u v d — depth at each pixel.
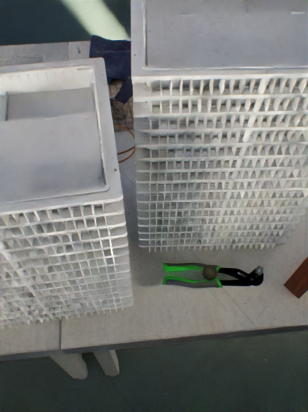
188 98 0.516
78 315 0.822
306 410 1.381
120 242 0.573
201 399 1.401
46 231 0.509
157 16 0.595
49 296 0.728
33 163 0.519
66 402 1.395
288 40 0.562
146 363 1.468
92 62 0.602
